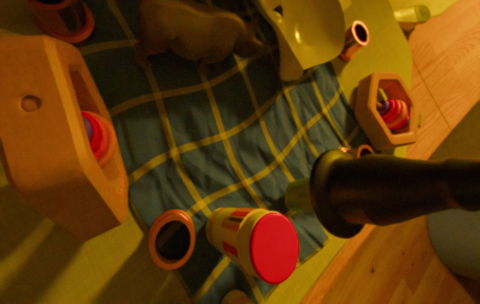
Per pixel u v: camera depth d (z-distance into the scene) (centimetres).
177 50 18.0
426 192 10.6
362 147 25.0
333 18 28.0
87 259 16.1
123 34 20.3
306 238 23.4
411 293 145.9
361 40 31.0
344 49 30.7
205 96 22.2
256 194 22.2
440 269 160.7
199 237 19.2
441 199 10.3
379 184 12.1
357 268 133.9
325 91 29.2
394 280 143.0
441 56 49.4
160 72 20.9
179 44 17.4
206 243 19.3
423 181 10.7
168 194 18.9
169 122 20.3
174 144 20.0
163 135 19.8
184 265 18.3
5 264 14.8
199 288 18.4
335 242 24.8
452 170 9.9
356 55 33.5
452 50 51.6
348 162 14.7
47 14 16.0
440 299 154.1
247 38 19.9
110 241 16.8
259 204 22.1
